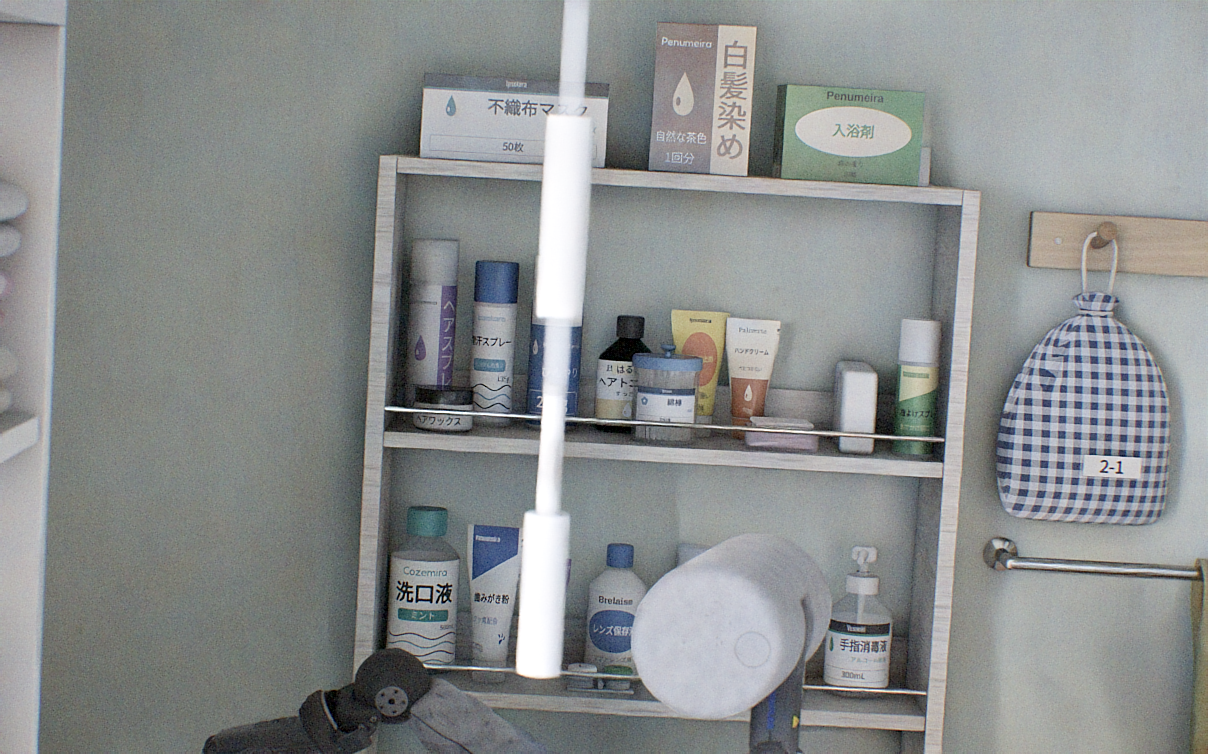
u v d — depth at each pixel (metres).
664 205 3.035
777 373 3.054
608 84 2.860
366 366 3.047
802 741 3.094
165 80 3.014
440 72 3.017
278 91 3.017
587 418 2.876
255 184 3.026
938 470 2.880
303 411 3.051
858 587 2.979
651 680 1.953
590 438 2.912
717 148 2.882
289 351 3.044
